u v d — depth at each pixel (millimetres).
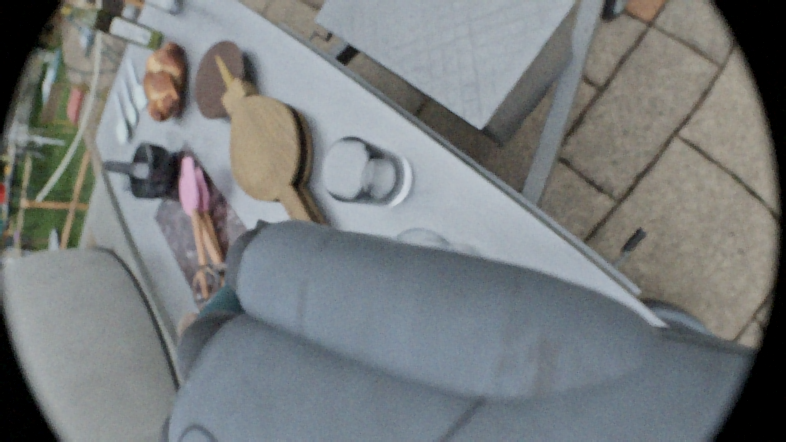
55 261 831
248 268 53
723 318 963
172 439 53
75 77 4869
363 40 878
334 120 538
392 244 52
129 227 937
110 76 3812
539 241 377
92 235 1125
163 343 800
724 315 962
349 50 1236
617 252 1152
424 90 781
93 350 678
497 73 694
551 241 371
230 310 70
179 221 775
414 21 800
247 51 667
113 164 752
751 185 930
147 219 872
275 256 52
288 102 595
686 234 1040
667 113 1075
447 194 436
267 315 52
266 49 635
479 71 714
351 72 1157
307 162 550
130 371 705
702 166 1017
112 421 623
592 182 1206
